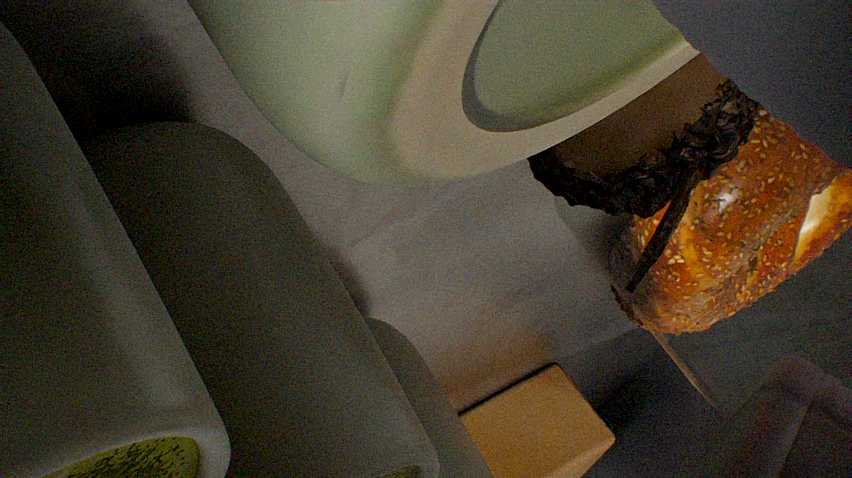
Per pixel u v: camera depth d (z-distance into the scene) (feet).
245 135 1.144
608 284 2.150
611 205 1.235
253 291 0.959
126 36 0.945
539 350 2.202
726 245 1.873
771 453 0.195
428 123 0.613
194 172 0.981
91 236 0.694
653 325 2.029
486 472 1.550
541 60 0.648
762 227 1.870
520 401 2.239
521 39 0.619
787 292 2.551
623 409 2.801
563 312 2.118
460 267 1.692
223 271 0.954
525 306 1.976
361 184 1.348
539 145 0.710
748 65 0.178
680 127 1.175
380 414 0.975
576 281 2.034
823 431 0.205
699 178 1.153
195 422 0.686
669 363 2.720
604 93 0.714
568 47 0.655
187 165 0.982
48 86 0.927
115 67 0.964
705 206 1.855
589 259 1.989
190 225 0.959
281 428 0.926
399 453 0.969
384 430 0.969
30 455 0.614
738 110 1.190
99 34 0.925
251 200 1.001
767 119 1.846
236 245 0.969
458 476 1.503
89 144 0.968
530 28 0.616
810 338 2.545
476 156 0.672
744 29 0.174
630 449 2.812
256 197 1.007
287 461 0.920
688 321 2.027
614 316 2.324
